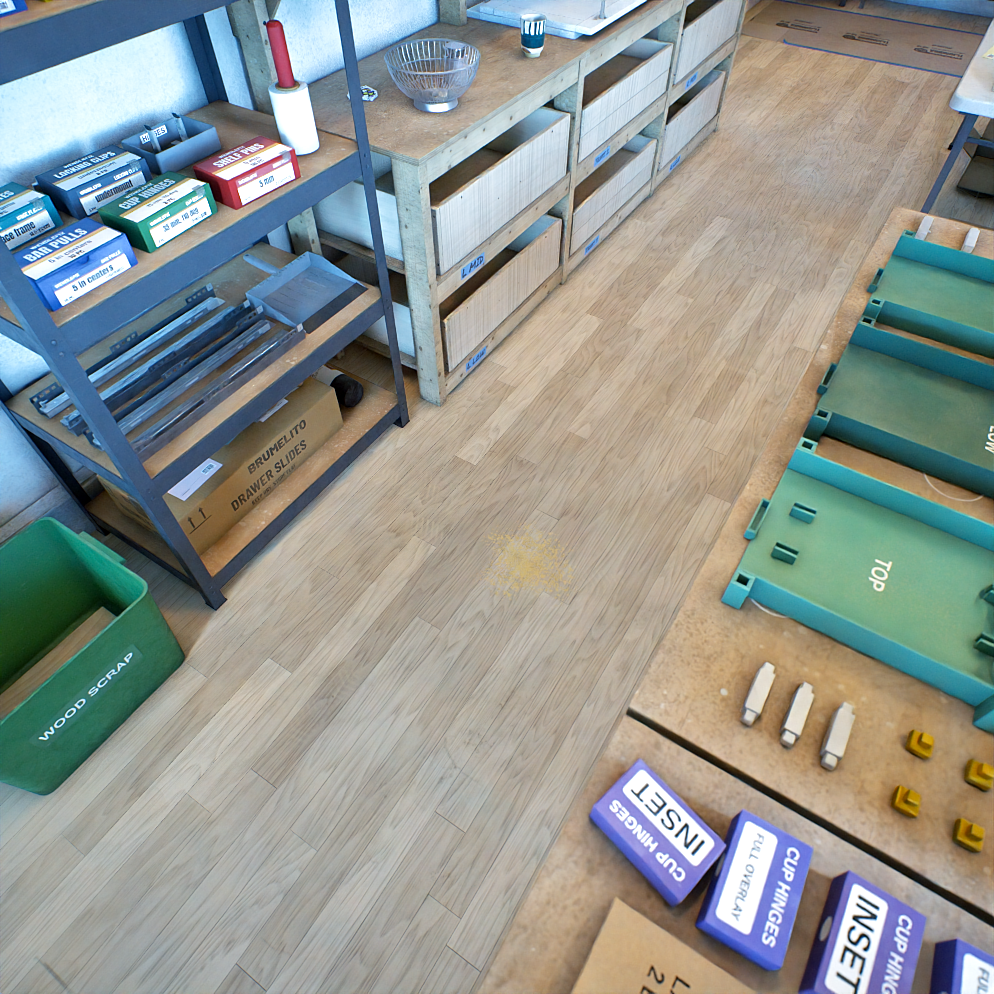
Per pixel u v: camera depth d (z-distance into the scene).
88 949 1.343
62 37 0.973
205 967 1.324
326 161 1.524
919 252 1.327
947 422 1.050
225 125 1.643
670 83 2.855
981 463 0.996
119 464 1.370
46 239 1.204
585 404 2.333
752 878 0.627
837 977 0.580
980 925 0.638
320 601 1.842
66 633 1.774
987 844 0.682
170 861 1.441
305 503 1.972
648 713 0.766
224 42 1.717
